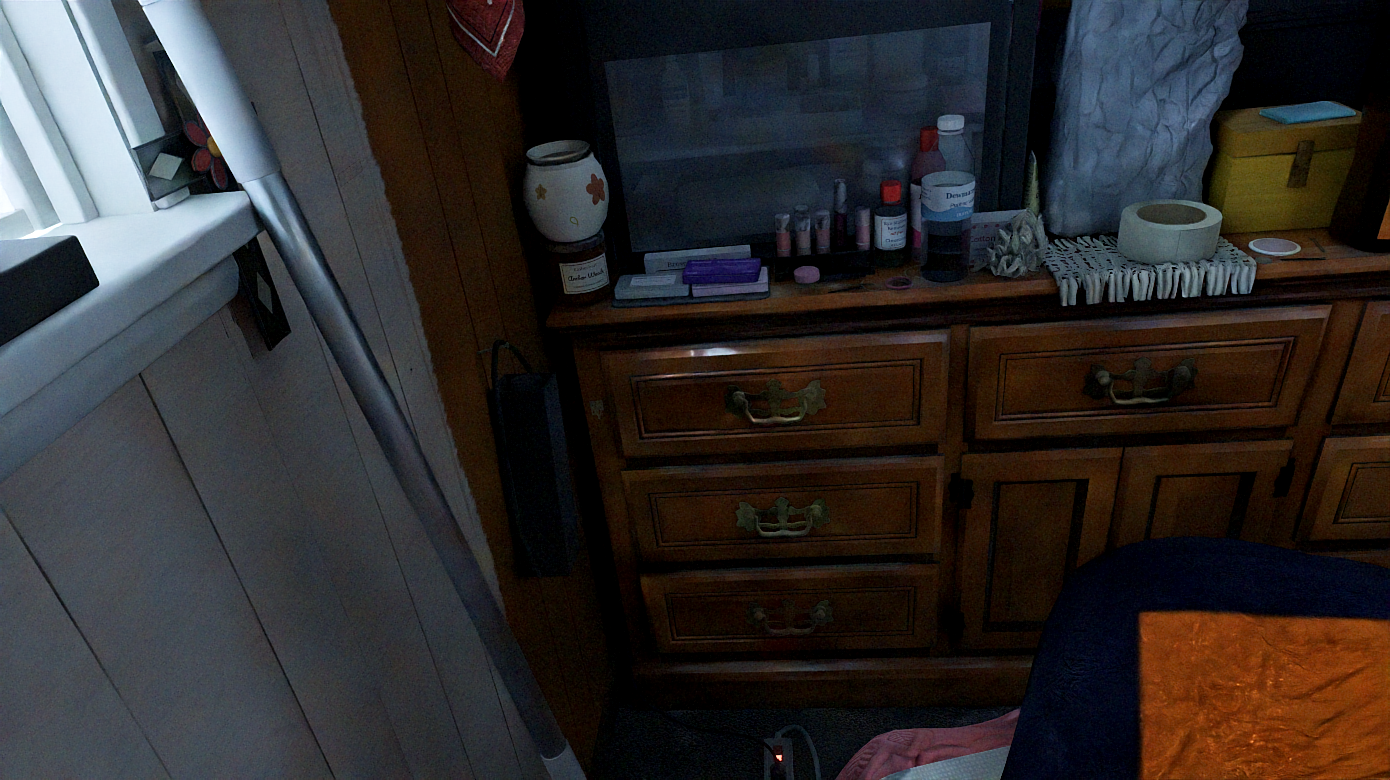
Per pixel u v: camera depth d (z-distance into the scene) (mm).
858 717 1523
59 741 418
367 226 753
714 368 1221
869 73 1422
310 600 633
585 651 1418
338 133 713
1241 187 1145
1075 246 1193
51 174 479
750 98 1256
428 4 919
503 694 1024
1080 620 677
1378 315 1119
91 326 386
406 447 580
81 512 437
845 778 817
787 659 1526
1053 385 1199
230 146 482
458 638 899
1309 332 1135
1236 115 1178
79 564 434
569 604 1341
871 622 1444
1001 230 1108
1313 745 529
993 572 1385
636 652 1542
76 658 429
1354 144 1108
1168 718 585
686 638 1493
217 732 527
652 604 1457
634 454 1304
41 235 481
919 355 1189
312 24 684
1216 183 1174
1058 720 641
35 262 364
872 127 1184
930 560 1392
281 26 640
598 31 1168
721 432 1275
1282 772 525
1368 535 1289
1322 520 1281
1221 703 576
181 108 507
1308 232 1153
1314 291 1120
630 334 1215
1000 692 1497
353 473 705
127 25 488
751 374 1225
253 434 577
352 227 727
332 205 697
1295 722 545
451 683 876
